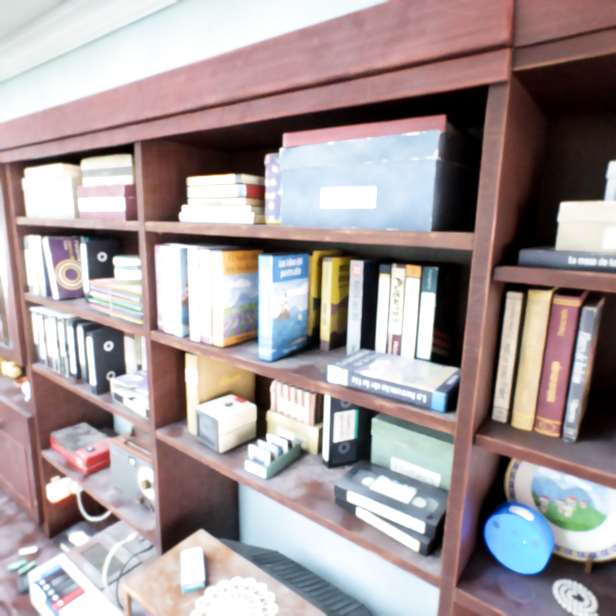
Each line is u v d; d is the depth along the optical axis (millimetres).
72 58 1544
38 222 1273
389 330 779
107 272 1307
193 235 1051
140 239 956
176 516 1131
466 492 581
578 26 425
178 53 1202
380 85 552
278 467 877
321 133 663
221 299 853
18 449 1612
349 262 887
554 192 686
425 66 514
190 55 1174
